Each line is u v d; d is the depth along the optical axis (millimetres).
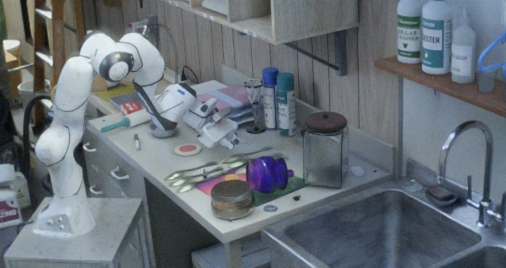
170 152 3052
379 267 2711
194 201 2672
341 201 2569
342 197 2686
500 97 2116
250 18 2859
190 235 3267
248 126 3244
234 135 2973
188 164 2943
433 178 2589
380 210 2639
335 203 2559
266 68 3142
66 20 5687
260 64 3420
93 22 5171
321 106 3095
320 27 2664
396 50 2619
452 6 2336
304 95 3181
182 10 3952
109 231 2757
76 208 2721
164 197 3146
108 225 2797
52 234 2735
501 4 2162
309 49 3066
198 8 3044
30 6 6497
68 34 5724
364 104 2850
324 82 3035
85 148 4220
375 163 2840
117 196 3431
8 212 4367
